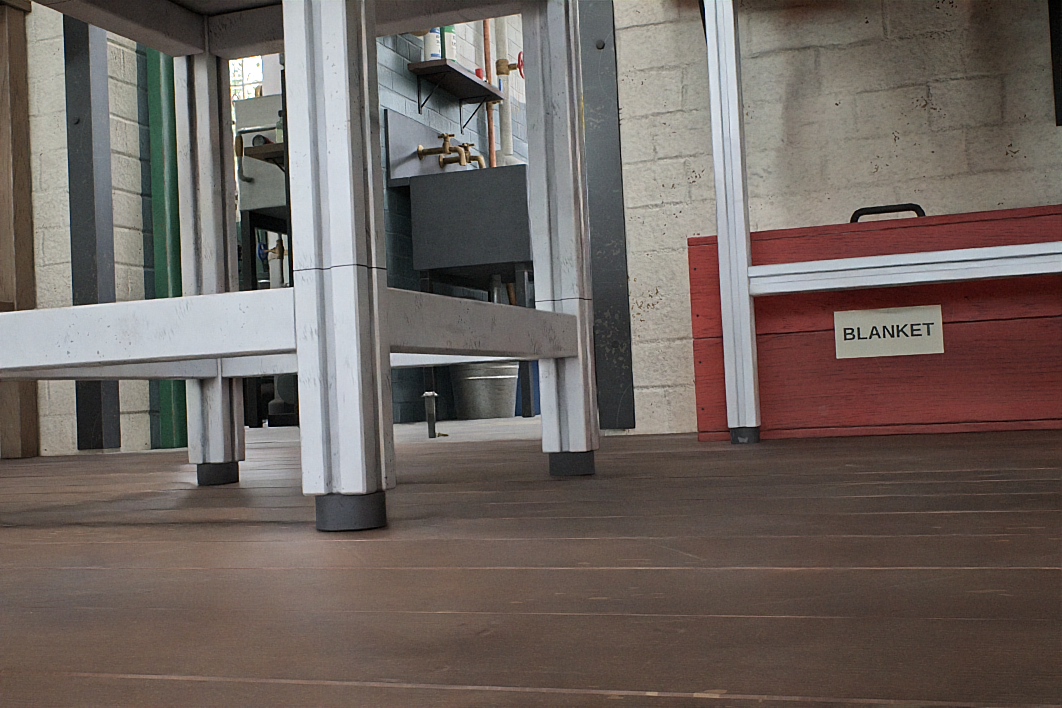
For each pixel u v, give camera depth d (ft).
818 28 6.440
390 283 14.321
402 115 14.915
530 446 5.792
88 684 1.083
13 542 2.390
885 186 6.312
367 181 2.348
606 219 6.775
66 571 1.898
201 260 3.982
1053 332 4.942
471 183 14.038
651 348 6.696
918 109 6.267
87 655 1.212
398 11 3.737
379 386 2.334
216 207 3.960
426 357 3.682
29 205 8.021
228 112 4.056
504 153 17.612
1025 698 0.884
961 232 5.064
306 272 2.300
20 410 7.836
